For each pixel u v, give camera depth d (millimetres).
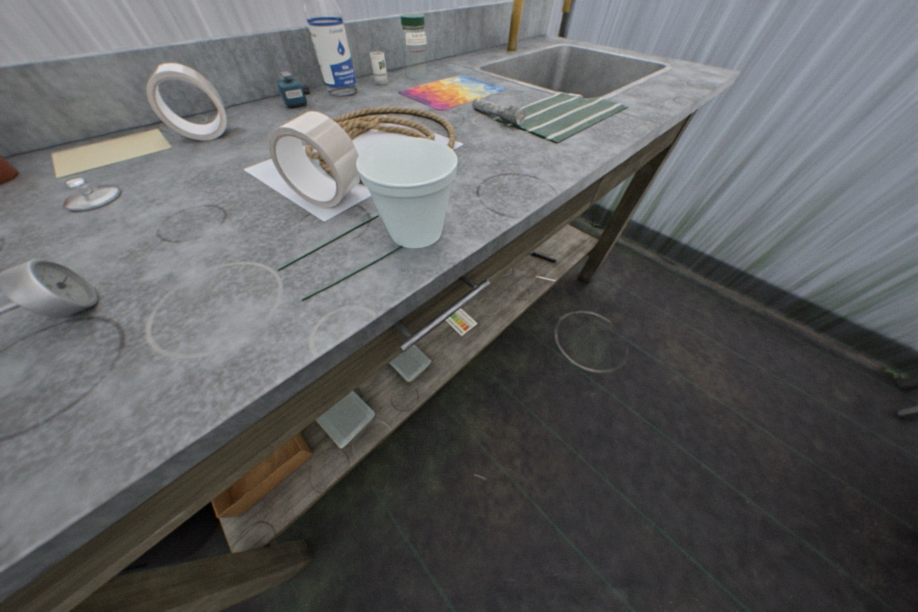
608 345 1254
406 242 310
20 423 200
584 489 922
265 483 690
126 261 301
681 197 1364
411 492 912
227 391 216
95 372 224
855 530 865
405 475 941
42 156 442
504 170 430
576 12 1265
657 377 1164
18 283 221
